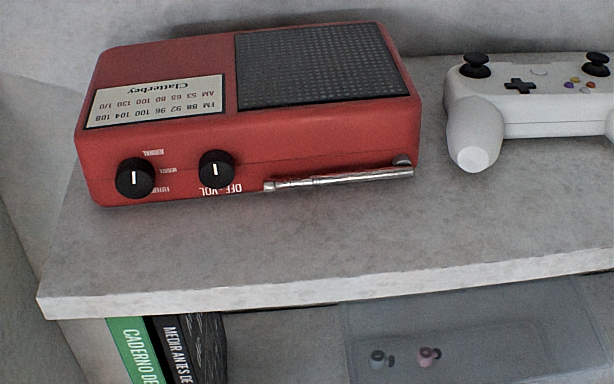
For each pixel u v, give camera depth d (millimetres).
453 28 481
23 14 437
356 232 344
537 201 357
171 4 448
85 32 454
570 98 379
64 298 313
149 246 340
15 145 510
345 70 367
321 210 358
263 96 348
